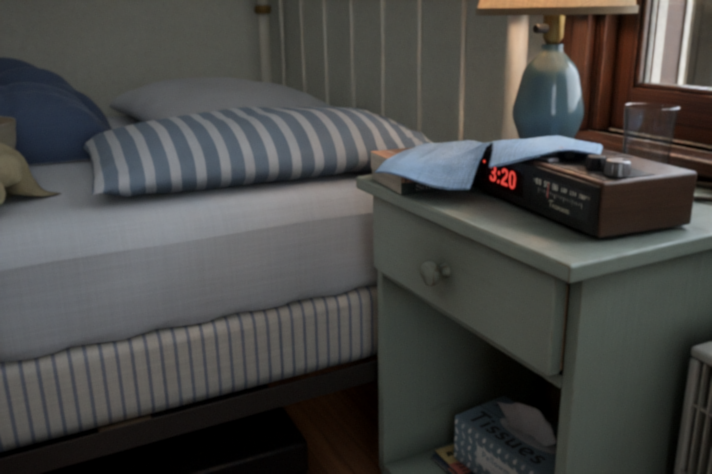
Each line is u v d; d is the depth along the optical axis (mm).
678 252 763
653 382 825
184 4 2196
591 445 803
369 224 1214
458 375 1257
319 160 1192
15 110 1398
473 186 1007
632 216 766
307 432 1587
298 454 1309
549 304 748
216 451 1290
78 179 1294
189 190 1159
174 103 1663
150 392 1111
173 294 1087
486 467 1153
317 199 1171
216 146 1147
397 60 1741
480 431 1153
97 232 1019
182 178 1111
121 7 2116
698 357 796
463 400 1279
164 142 1157
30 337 1005
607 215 753
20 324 994
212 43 2267
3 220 1033
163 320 1093
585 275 706
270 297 1166
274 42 2359
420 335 1192
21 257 974
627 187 752
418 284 989
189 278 1090
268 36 2281
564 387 774
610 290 747
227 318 1153
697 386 809
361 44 1893
